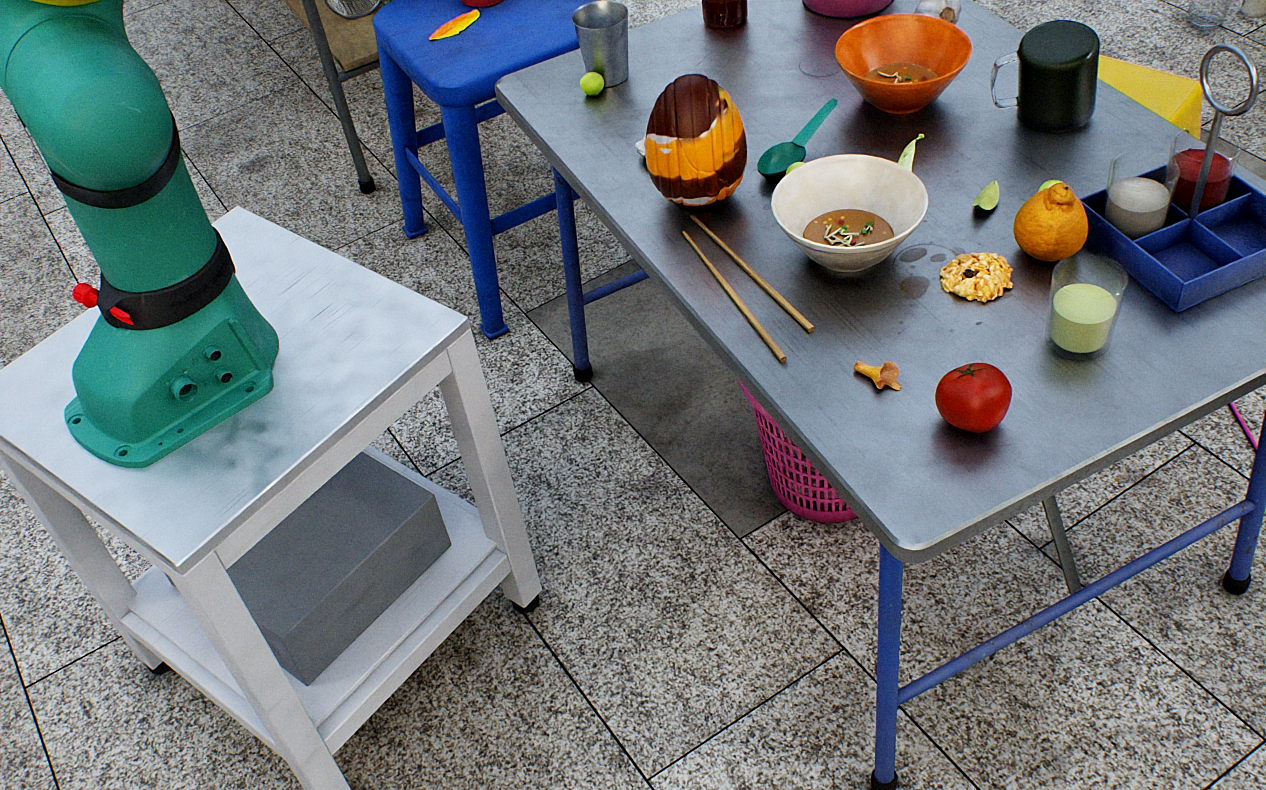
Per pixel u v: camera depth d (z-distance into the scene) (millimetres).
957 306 1214
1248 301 1175
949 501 1050
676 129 1276
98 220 1096
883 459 1090
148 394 1186
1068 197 1192
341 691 1423
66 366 1317
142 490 1178
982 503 1044
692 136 1273
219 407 1233
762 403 1178
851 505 1081
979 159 1374
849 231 1284
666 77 1563
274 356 1286
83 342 1342
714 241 1326
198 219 1161
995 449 1084
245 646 1224
